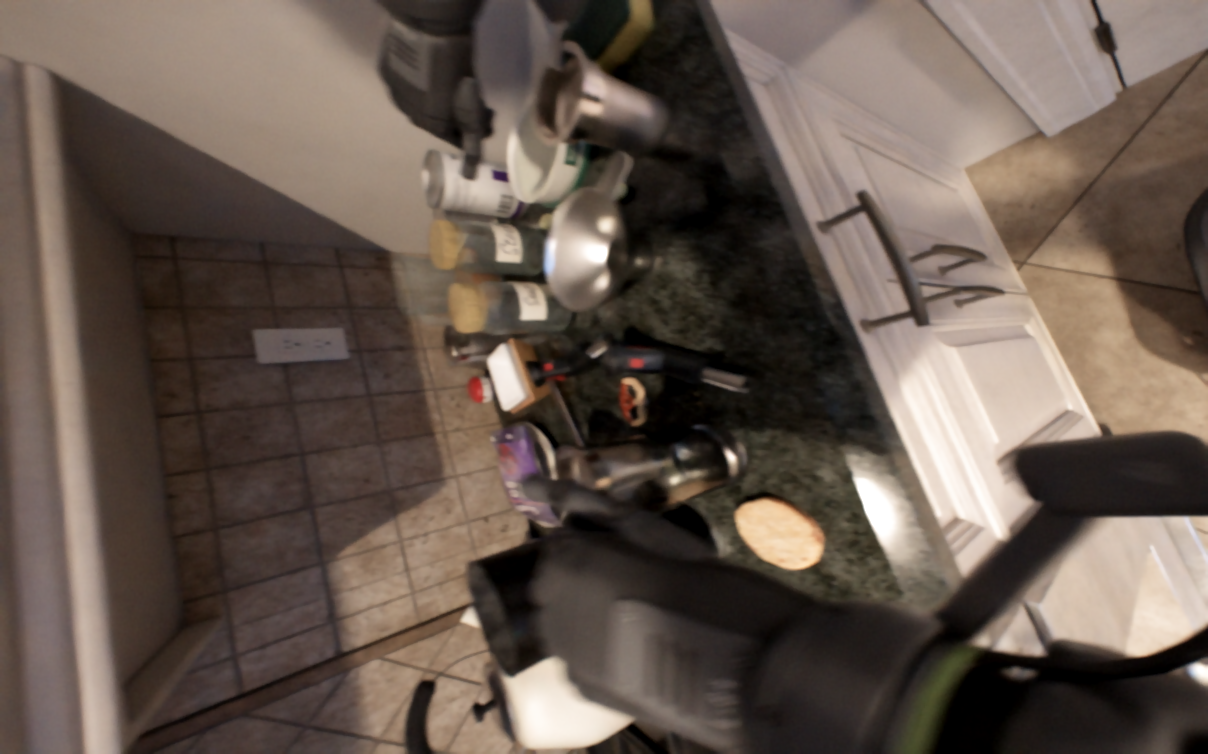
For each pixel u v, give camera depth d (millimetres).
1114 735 62
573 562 132
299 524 594
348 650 580
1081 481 78
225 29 361
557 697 444
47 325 317
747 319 322
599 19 353
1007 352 586
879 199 513
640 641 111
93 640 282
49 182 342
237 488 571
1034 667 77
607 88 310
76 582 285
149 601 437
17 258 316
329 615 581
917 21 490
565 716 440
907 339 416
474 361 728
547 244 422
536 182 498
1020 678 81
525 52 435
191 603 517
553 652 130
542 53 440
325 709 550
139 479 470
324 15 365
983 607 85
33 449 291
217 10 346
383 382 710
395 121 492
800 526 301
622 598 118
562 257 428
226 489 565
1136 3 524
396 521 659
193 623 513
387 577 629
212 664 512
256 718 515
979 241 707
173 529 529
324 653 566
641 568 123
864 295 405
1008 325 665
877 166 539
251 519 570
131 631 392
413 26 230
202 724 487
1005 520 408
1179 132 676
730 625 102
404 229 724
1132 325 746
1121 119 720
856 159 520
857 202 468
